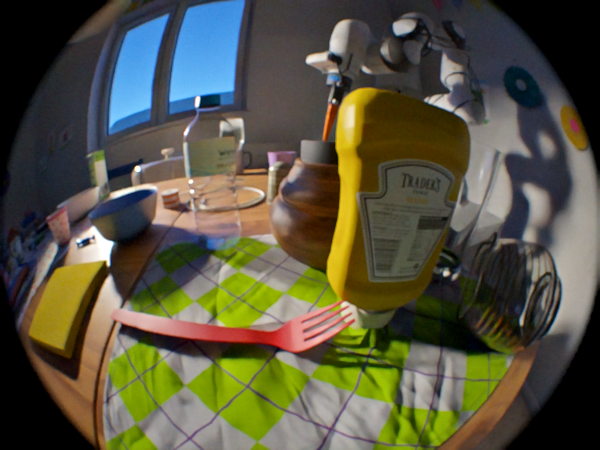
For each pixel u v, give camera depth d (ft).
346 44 0.843
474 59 1.227
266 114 3.451
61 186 2.076
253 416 0.208
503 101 1.185
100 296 0.369
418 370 0.274
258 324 0.410
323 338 0.330
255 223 0.931
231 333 0.357
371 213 0.261
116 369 0.190
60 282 0.280
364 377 0.284
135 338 0.295
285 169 1.064
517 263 0.190
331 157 0.528
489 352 0.234
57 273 0.308
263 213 1.049
